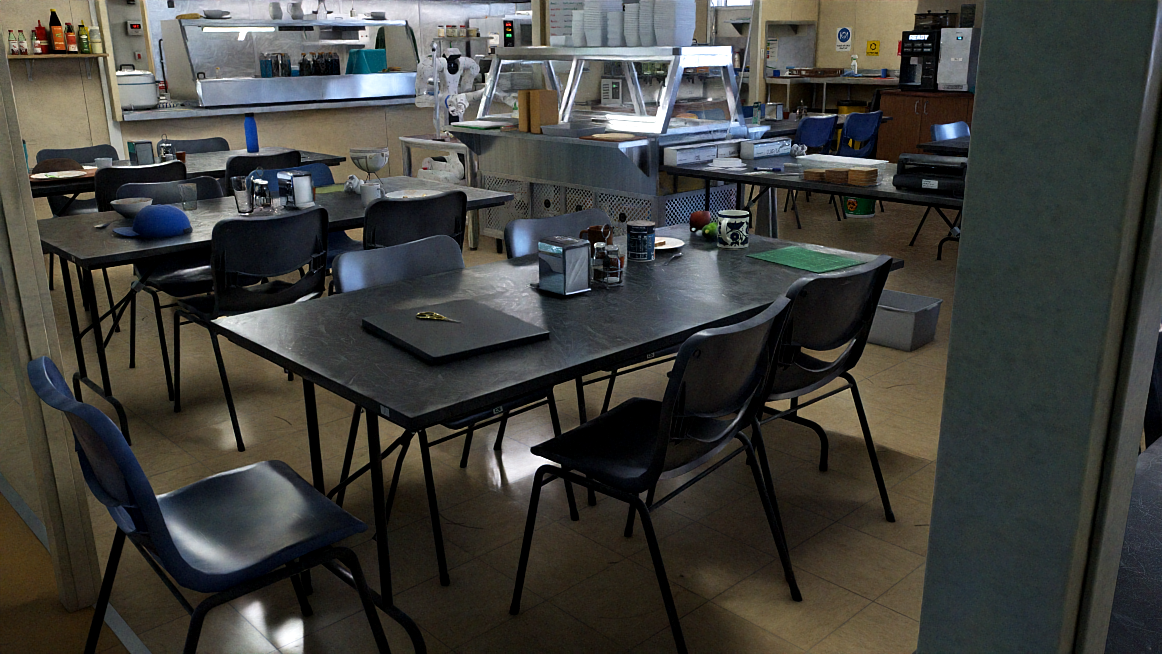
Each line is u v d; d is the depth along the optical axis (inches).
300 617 95.25
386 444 135.82
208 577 68.62
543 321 91.84
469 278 108.68
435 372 78.07
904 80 369.03
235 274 132.39
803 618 94.19
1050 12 17.82
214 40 436.31
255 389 157.86
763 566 103.51
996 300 19.73
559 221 129.80
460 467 128.26
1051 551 20.00
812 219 298.90
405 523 113.55
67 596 95.87
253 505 80.57
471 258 250.67
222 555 73.23
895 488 120.99
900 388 155.20
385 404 71.32
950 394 20.92
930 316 175.31
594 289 103.34
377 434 81.17
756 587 99.58
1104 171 17.72
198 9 428.74
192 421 144.81
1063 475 19.47
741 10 520.59
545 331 86.17
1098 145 17.70
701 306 96.37
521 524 113.03
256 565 70.80
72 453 93.40
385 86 323.88
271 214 150.30
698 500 118.41
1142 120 17.22
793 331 97.68
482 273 110.94
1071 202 18.25
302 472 127.28
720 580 100.93
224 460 131.19
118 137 268.21
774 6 461.03
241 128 292.44
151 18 415.89
